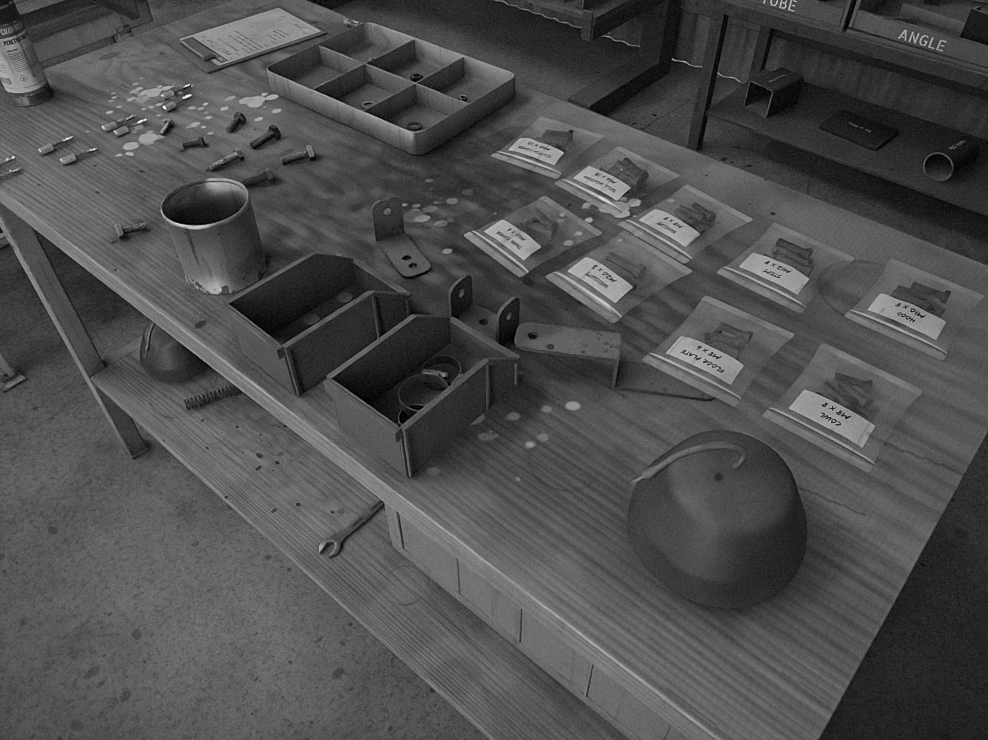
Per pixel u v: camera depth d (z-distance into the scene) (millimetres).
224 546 1674
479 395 780
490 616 1223
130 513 1732
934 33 2077
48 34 1879
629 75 3008
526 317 907
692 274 960
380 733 1406
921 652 1505
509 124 1216
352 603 1278
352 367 755
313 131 1204
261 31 1448
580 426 793
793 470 754
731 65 3131
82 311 2198
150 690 1461
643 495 668
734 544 608
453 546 717
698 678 615
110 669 1489
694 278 955
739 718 594
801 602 659
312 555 1340
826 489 739
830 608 655
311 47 1321
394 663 1495
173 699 1450
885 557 688
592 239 1010
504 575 678
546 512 722
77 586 1610
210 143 1180
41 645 1523
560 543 699
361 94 1277
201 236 877
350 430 773
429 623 1253
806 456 766
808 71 2946
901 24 2117
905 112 2800
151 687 1465
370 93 1280
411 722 1419
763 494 614
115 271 969
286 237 1016
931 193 2322
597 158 1146
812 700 603
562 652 1112
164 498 1760
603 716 1136
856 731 1405
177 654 1509
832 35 2240
